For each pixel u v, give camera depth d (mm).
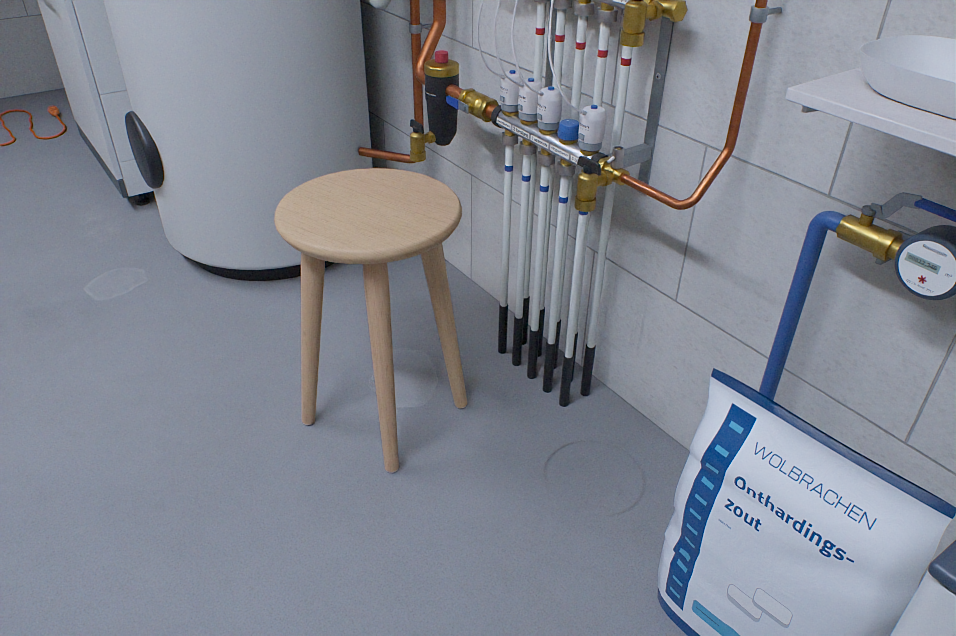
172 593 1189
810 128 1027
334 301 1876
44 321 1789
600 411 1554
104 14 1964
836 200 1030
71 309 1832
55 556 1244
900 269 886
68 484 1372
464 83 1693
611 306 1516
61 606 1168
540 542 1280
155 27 1548
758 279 1186
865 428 1112
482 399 1580
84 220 2209
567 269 1600
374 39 1977
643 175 1315
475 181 1791
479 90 1653
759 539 947
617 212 1409
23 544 1263
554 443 1476
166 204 1851
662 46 1188
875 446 1107
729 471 953
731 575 1008
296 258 1882
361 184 1330
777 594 955
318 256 1156
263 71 1607
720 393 975
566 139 1262
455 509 1336
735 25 1071
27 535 1278
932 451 1034
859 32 930
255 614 1161
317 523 1307
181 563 1236
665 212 1306
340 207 1256
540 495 1366
